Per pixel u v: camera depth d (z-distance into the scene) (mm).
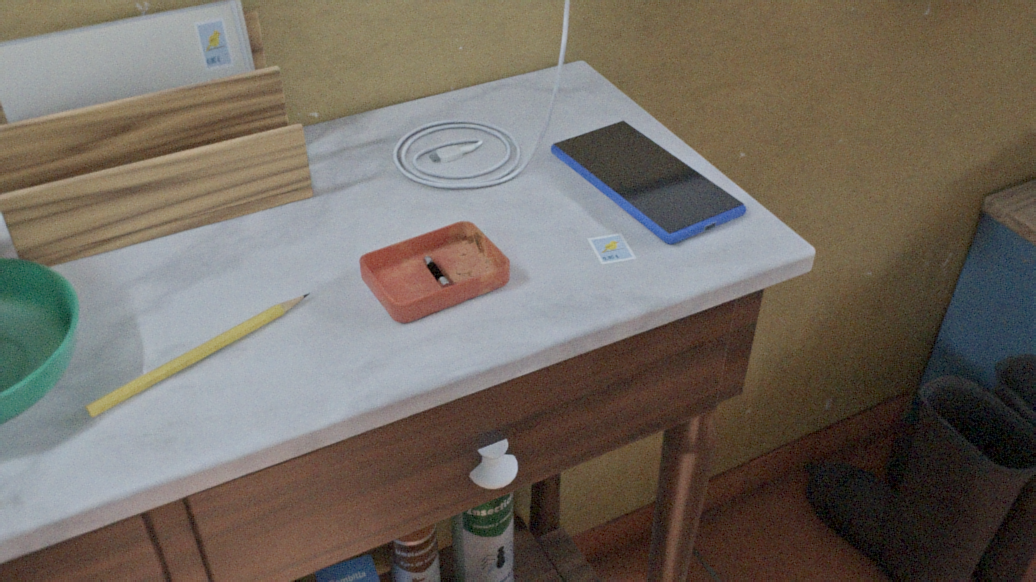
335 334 632
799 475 1597
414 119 840
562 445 714
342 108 846
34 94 687
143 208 690
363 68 834
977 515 1252
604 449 742
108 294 662
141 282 672
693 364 731
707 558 1475
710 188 740
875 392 1590
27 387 544
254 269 683
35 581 555
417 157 790
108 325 638
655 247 703
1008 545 1366
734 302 710
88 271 681
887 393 1612
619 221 728
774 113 1099
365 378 602
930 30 1141
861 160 1222
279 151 714
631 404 724
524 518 1334
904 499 1363
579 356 664
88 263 687
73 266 685
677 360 719
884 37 1111
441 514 694
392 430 620
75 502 529
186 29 715
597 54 939
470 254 693
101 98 707
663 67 986
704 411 776
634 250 701
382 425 599
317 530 642
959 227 1421
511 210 738
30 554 542
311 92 824
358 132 823
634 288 668
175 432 568
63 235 674
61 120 672
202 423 573
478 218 730
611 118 842
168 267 684
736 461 1509
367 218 729
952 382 1297
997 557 1388
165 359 614
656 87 997
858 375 1532
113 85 707
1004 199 1384
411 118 841
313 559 658
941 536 1313
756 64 1043
